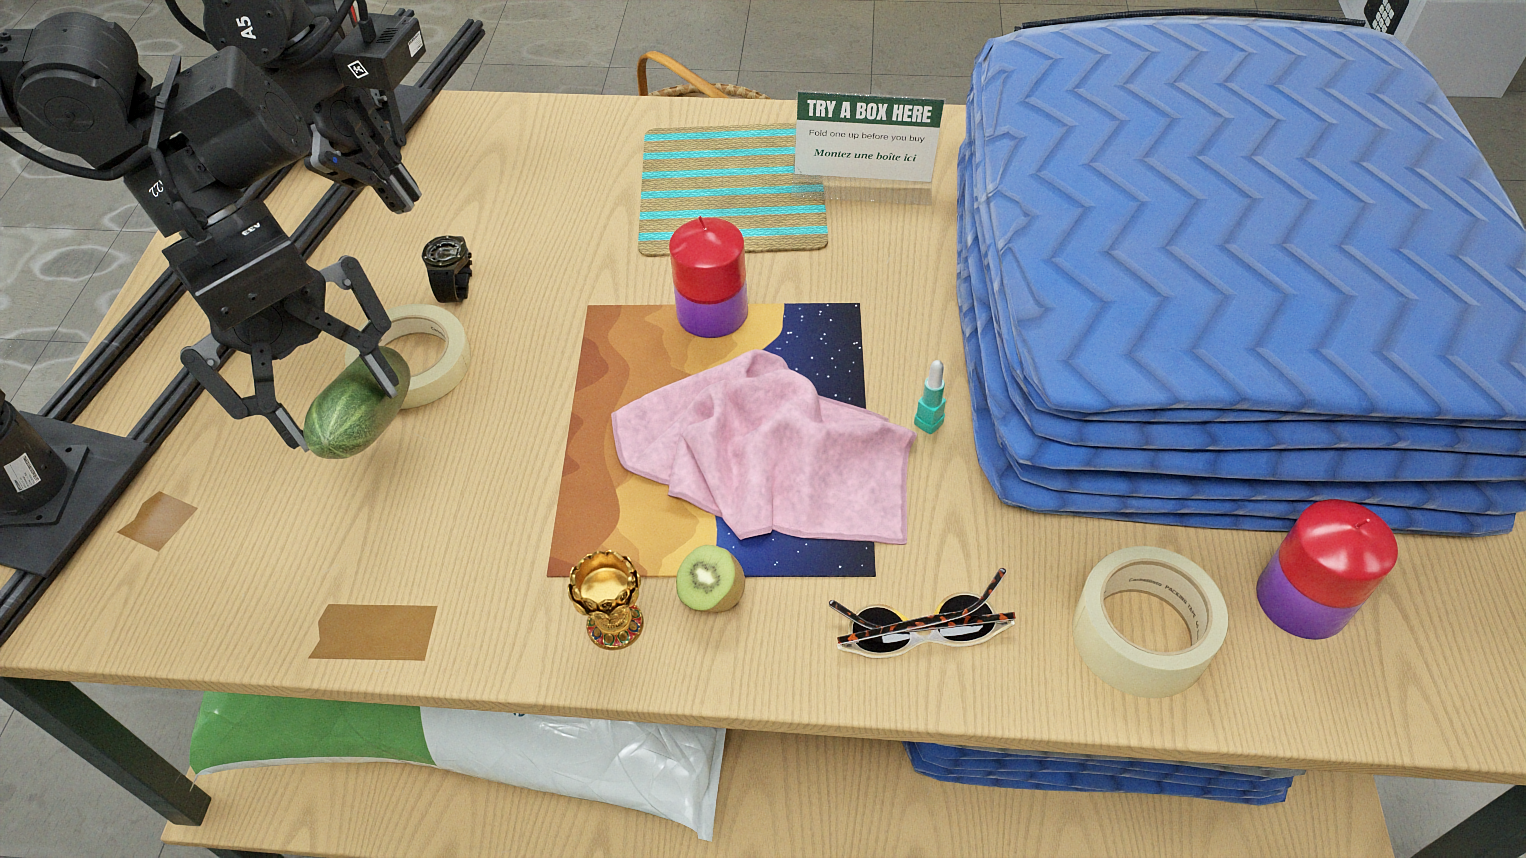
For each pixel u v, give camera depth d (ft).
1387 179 3.036
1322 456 2.713
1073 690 2.712
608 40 8.630
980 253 3.210
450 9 8.967
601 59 8.475
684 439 3.116
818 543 2.981
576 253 3.725
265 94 2.342
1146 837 3.955
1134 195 3.021
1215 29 3.523
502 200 3.903
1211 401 2.585
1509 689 2.682
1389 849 3.905
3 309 6.983
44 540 2.967
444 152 4.079
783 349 3.416
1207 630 2.629
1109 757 3.798
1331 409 2.572
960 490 3.087
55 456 3.046
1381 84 3.336
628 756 3.732
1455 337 2.669
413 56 3.027
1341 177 3.036
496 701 2.745
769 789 4.100
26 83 2.090
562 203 3.884
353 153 3.230
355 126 3.141
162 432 3.262
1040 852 3.933
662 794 3.730
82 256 7.267
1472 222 2.944
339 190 3.858
